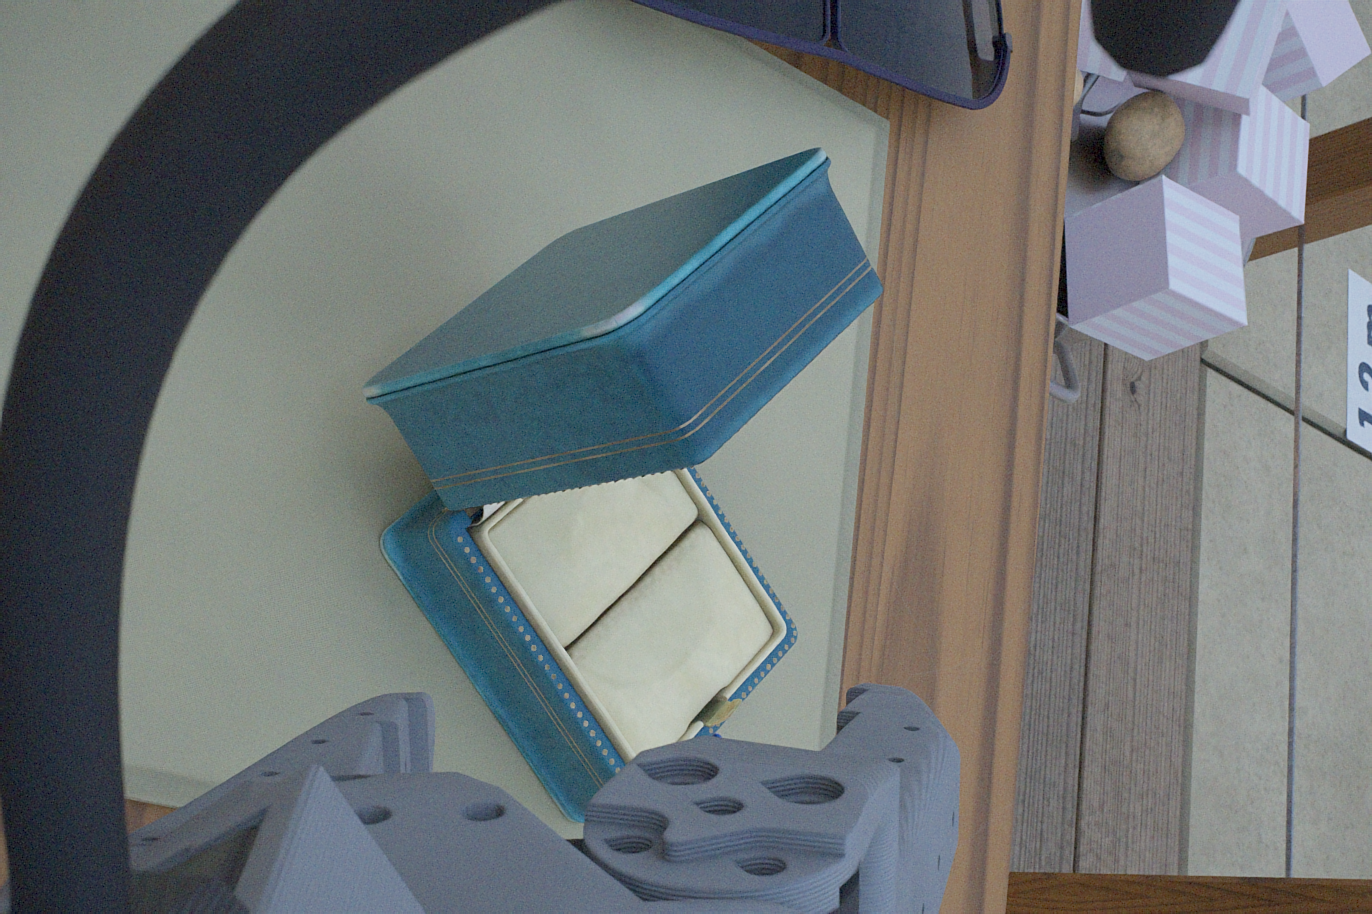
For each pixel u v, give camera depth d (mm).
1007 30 466
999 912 403
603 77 371
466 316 304
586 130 366
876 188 418
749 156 394
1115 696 1645
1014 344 444
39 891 68
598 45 372
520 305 289
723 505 370
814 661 378
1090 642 1639
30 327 55
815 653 378
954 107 446
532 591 311
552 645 311
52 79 295
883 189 419
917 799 175
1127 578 1689
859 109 419
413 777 144
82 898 69
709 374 261
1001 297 444
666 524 332
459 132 345
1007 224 451
